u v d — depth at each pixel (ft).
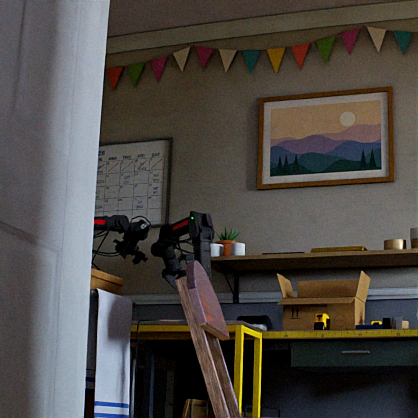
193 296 7.905
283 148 14.806
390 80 14.400
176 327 11.403
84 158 7.374
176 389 14.535
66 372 6.938
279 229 14.581
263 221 14.707
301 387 13.925
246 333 11.359
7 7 6.215
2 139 6.140
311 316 12.458
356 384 13.625
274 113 14.989
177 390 14.651
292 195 14.617
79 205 7.264
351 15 14.809
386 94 14.350
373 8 14.628
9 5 6.242
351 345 11.938
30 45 6.551
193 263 8.348
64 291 6.964
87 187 7.667
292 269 14.328
